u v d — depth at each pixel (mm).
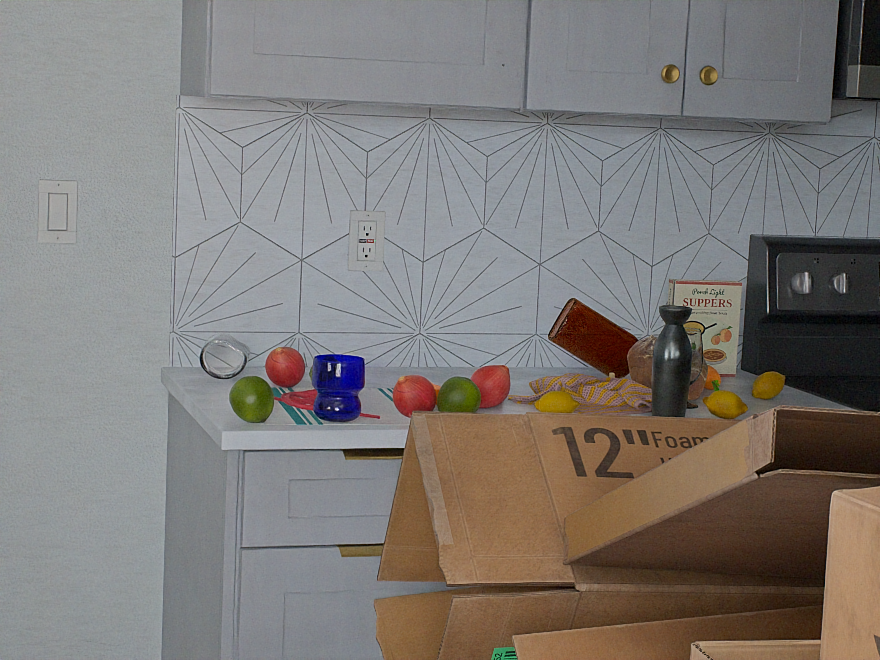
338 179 3479
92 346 3392
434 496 2573
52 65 3302
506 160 3571
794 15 3359
